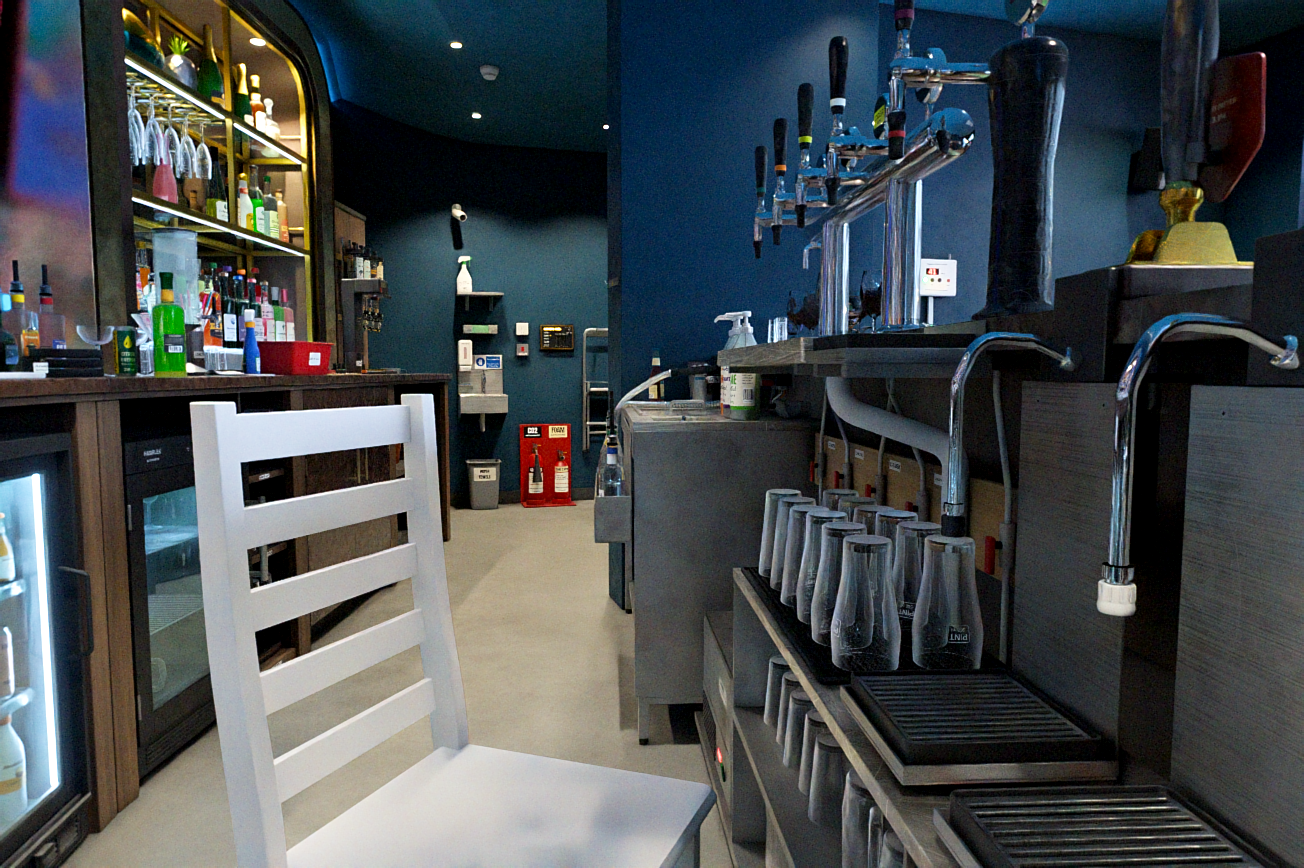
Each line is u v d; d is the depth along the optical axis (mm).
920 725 786
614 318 3618
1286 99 4182
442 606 1275
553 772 1201
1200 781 636
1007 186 1071
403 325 6200
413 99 5492
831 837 1172
